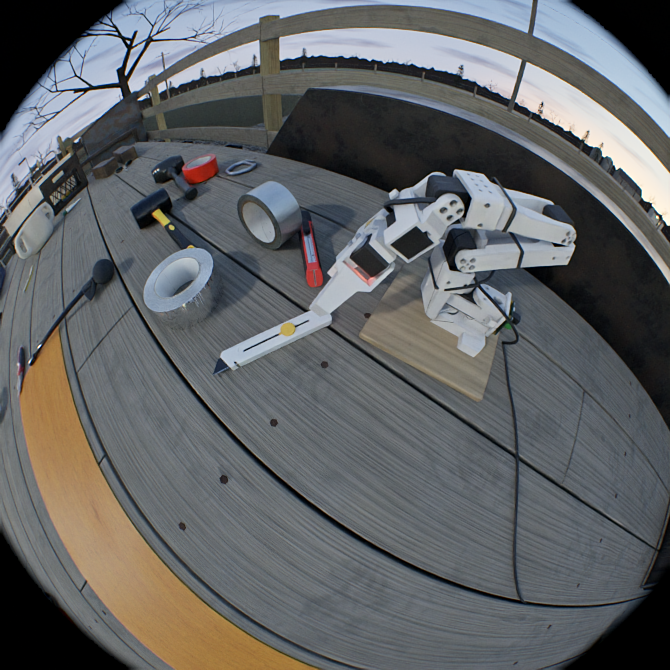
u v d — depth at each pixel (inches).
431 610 5.96
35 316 11.74
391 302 13.55
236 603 5.71
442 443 10.37
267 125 46.33
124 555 5.36
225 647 3.60
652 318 9.94
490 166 14.56
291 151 25.38
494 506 8.70
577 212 11.79
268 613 5.67
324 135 21.26
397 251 7.88
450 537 8.06
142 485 7.99
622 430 10.04
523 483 9.16
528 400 11.48
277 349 12.27
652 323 10.10
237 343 12.28
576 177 11.40
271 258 15.38
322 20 17.80
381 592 6.72
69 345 11.16
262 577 6.78
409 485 9.39
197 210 18.43
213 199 19.31
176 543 6.87
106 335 11.92
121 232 17.40
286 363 11.94
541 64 9.92
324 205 18.74
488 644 3.66
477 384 11.41
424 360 11.94
